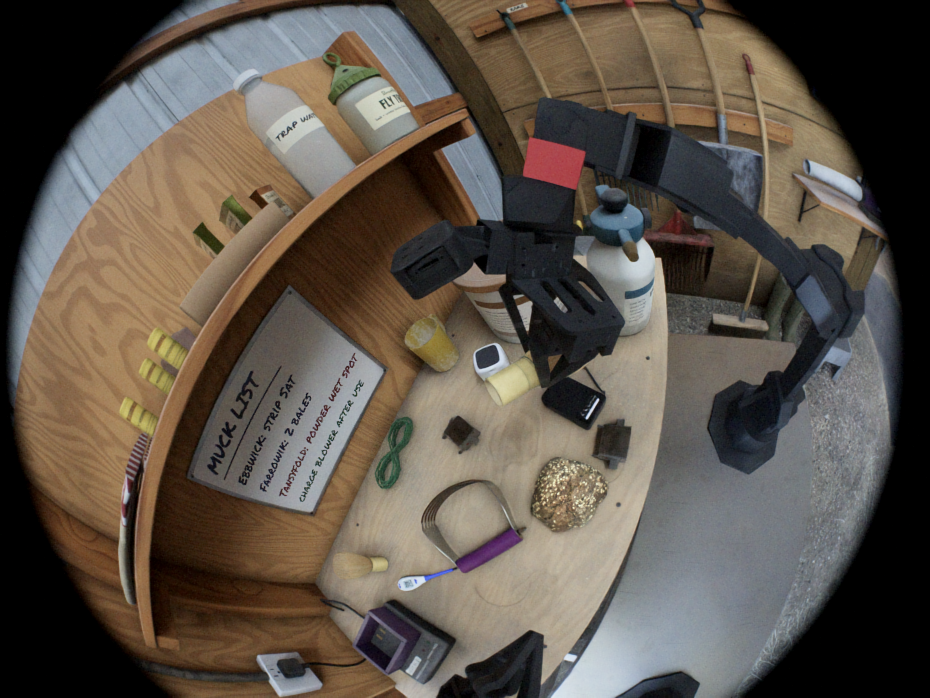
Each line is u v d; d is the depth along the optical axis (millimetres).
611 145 90
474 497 400
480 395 514
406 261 144
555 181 112
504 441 436
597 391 378
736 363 366
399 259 155
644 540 315
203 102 172
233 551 267
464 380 555
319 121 211
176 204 173
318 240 387
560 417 410
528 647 107
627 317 378
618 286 335
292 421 387
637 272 305
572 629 195
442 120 293
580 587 236
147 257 158
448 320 694
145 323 174
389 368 563
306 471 410
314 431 423
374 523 451
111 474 101
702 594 169
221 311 147
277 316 349
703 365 420
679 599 194
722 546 205
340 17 262
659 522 319
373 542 424
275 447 360
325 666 175
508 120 840
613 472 316
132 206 108
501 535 321
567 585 247
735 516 221
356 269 462
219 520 260
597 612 592
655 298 424
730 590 130
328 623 308
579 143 93
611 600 272
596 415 362
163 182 139
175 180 155
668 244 981
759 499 199
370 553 411
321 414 433
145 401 178
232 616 165
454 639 241
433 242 142
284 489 370
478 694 65
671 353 483
